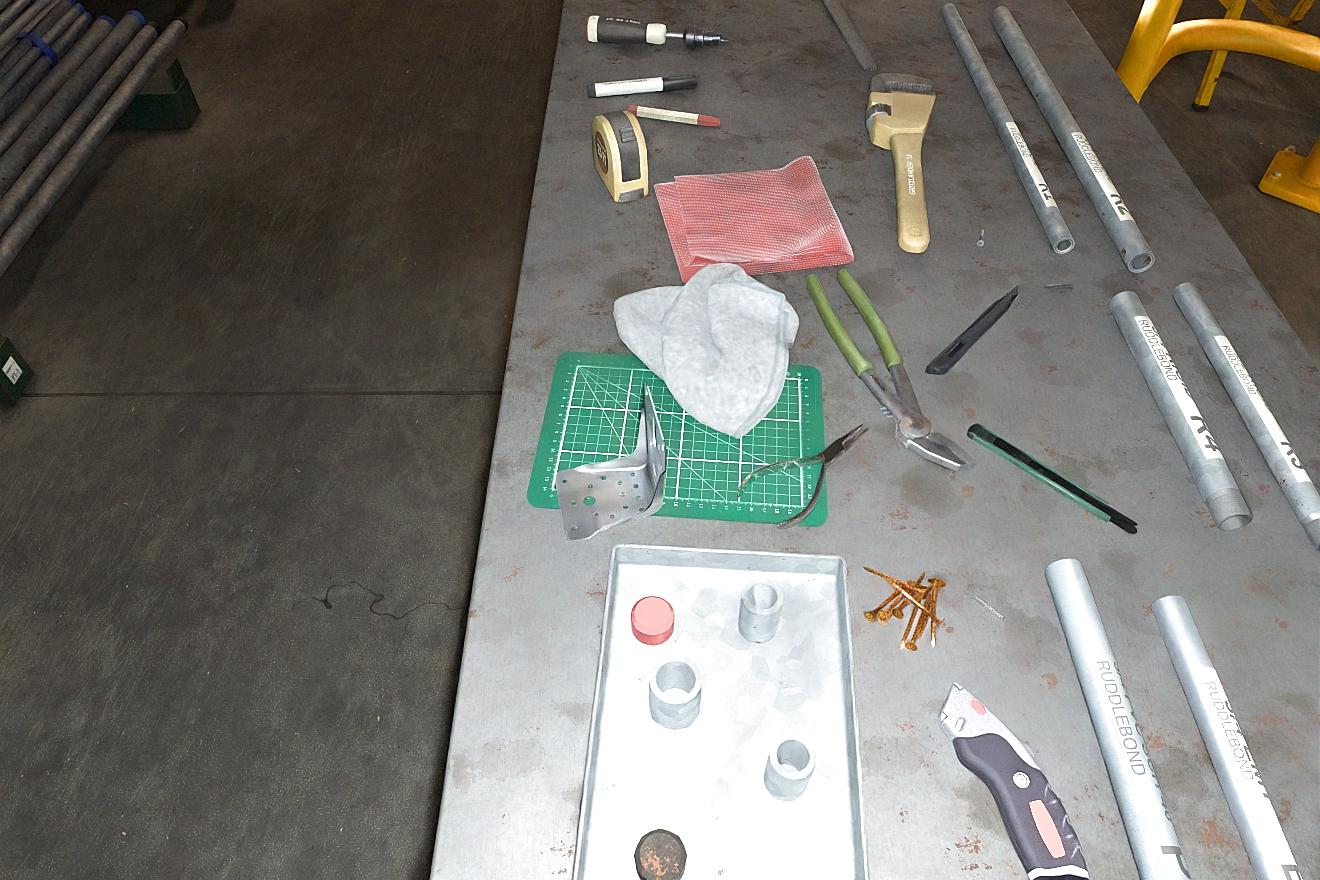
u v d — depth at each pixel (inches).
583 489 28.06
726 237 36.36
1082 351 32.40
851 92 44.50
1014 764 21.87
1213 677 23.07
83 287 87.89
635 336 31.83
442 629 63.40
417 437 75.08
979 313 33.72
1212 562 26.48
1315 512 26.73
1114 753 21.88
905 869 20.92
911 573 26.26
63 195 98.33
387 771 56.77
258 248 91.82
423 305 85.97
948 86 44.98
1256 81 115.92
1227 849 21.12
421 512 70.05
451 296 86.82
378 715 59.21
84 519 69.47
